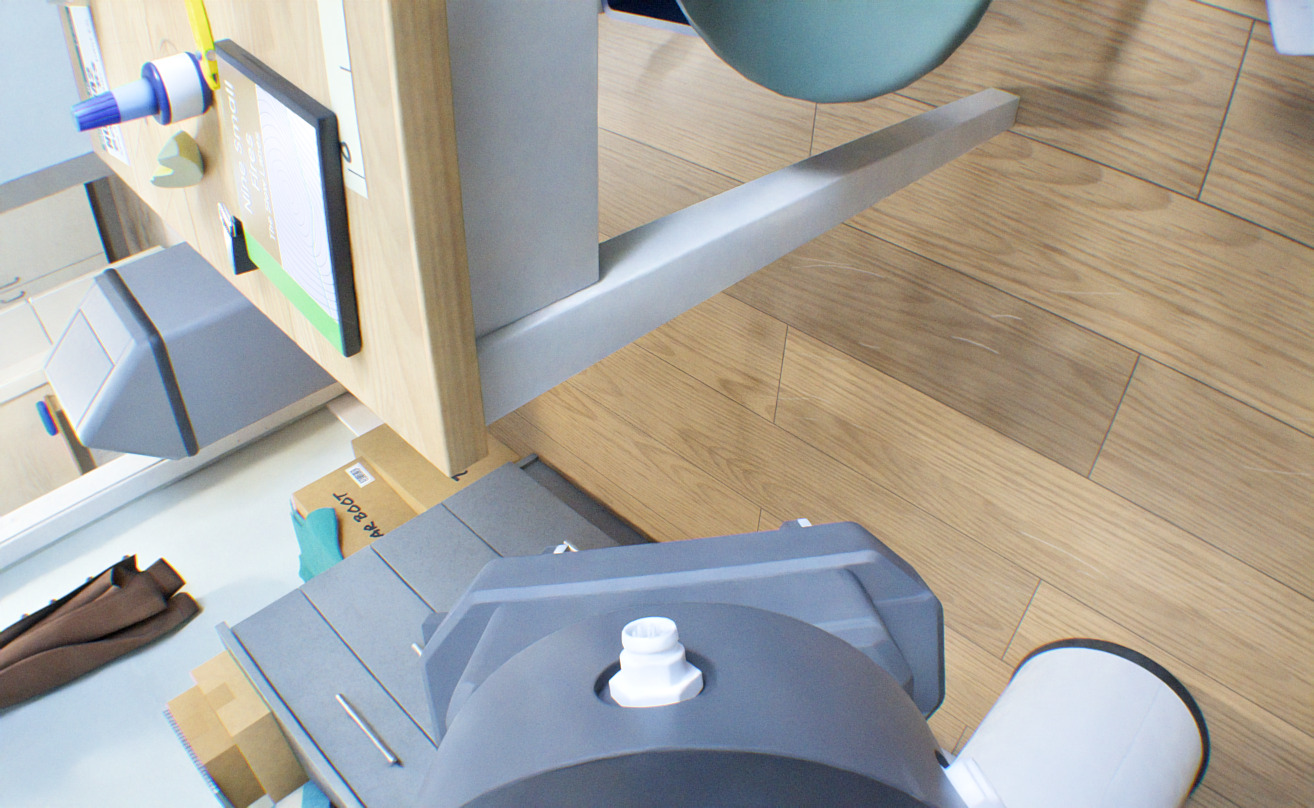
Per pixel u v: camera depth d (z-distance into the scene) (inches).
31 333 125.92
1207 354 33.19
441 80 13.40
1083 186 34.31
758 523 59.79
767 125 44.89
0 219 156.60
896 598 7.24
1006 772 37.30
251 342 75.59
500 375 18.13
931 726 55.74
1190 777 38.51
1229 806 40.39
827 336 48.23
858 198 27.03
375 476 79.70
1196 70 28.96
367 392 19.06
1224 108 28.79
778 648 4.49
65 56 58.35
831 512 54.05
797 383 51.45
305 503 76.15
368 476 79.59
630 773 3.25
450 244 15.08
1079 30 31.56
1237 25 27.14
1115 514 39.50
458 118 14.92
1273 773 37.66
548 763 3.48
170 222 26.55
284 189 16.59
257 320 74.86
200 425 75.72
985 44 34.68
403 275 15.25
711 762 3.29
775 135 44.81
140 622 74.06
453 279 15.49
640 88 50.17
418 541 68.22
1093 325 36.59
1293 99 26.78
